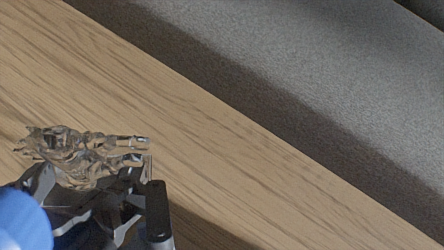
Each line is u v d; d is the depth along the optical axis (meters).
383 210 0.308
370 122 0.303
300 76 0.316
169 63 0.444
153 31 0.391
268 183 0.318
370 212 0.308
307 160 0.324
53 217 0.163
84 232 0.165
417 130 0.292
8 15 0.381
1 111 0.342
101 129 0.335
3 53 0.365
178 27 0.355
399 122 0.296
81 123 0.337
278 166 0.323
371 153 0.317
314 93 0.316
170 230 0.163
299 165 0.323
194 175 0.321
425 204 0.326
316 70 0.312
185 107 0.342
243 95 0.386
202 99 0.345
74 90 0.349
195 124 0.336
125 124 0.337
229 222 0.307
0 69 0.358
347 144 0.330
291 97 0.331
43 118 0.339
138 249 0.162
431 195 0.305
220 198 0.314
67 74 0.355
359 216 0.307
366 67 0.311
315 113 0.326
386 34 0.322
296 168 0.322
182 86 0.349
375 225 0.304
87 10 0.465
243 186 0.317
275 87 0.334
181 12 0.343
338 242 0.300
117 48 0.364
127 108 0.342
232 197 0.314
